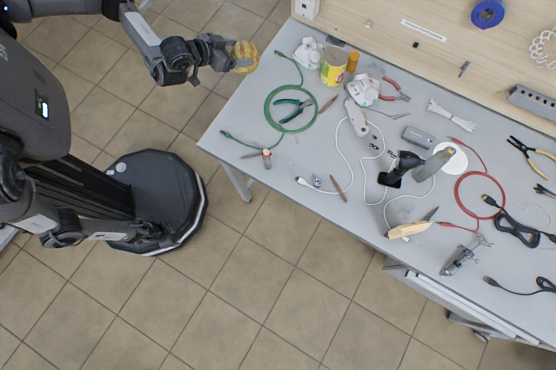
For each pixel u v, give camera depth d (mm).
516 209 887
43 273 1597
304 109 988
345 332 1505
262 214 1680
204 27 2056
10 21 666
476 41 780
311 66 1023
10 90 599
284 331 1508
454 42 814
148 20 2077
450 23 775
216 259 1611
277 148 948
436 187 908
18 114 611
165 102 1889
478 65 835
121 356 1481
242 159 938
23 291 1571
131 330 1514
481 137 955
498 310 809
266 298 1553
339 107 989
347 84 985
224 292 1563
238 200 1704
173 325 1520
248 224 1664
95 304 1551
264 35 2033
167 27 2058
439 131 962
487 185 909
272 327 1514
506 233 867
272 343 1493
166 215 1418
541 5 640
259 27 2055
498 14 676
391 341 1492
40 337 1508
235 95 1004
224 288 1569
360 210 889
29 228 698
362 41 975
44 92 702
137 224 1067
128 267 1602
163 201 1438
